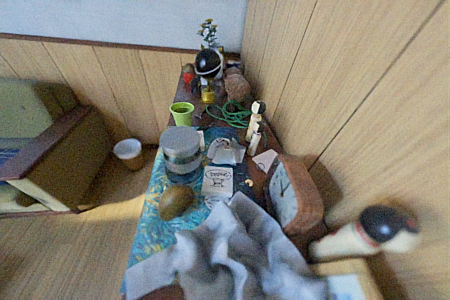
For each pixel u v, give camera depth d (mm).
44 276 955
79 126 1181
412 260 242
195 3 1006
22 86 971
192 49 1178
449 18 202
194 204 396
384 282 280
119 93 1352
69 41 1056
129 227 1202
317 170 437
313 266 281
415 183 237
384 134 276
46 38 1030
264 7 773
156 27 1067
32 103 1029
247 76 1069
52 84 1144
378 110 285
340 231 267
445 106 207
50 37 1029
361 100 314
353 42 329
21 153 884
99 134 1408
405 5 245
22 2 912
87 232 1150
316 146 439
